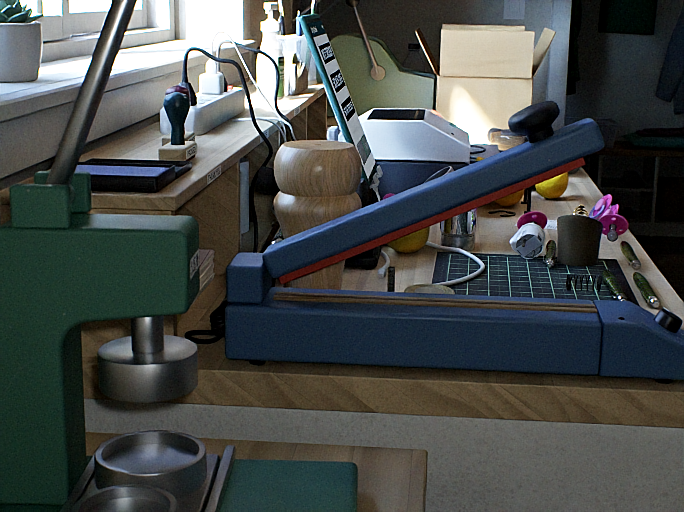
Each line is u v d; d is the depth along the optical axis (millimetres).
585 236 1420
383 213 1016
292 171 1104
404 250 1485
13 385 783
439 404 1016
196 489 809
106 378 782
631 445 1008
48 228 750
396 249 1489
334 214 1111
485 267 1420
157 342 795
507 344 1012
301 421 1032
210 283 1331
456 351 1018
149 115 1599
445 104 2665
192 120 1429
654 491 1016
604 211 1728
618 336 1001
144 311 768
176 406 1040
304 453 969
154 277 762
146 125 1644
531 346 1010
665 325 1023
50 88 1178
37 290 766
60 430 790
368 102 3037
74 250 759
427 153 1729
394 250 1516
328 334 1026
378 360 1027
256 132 1477
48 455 795
